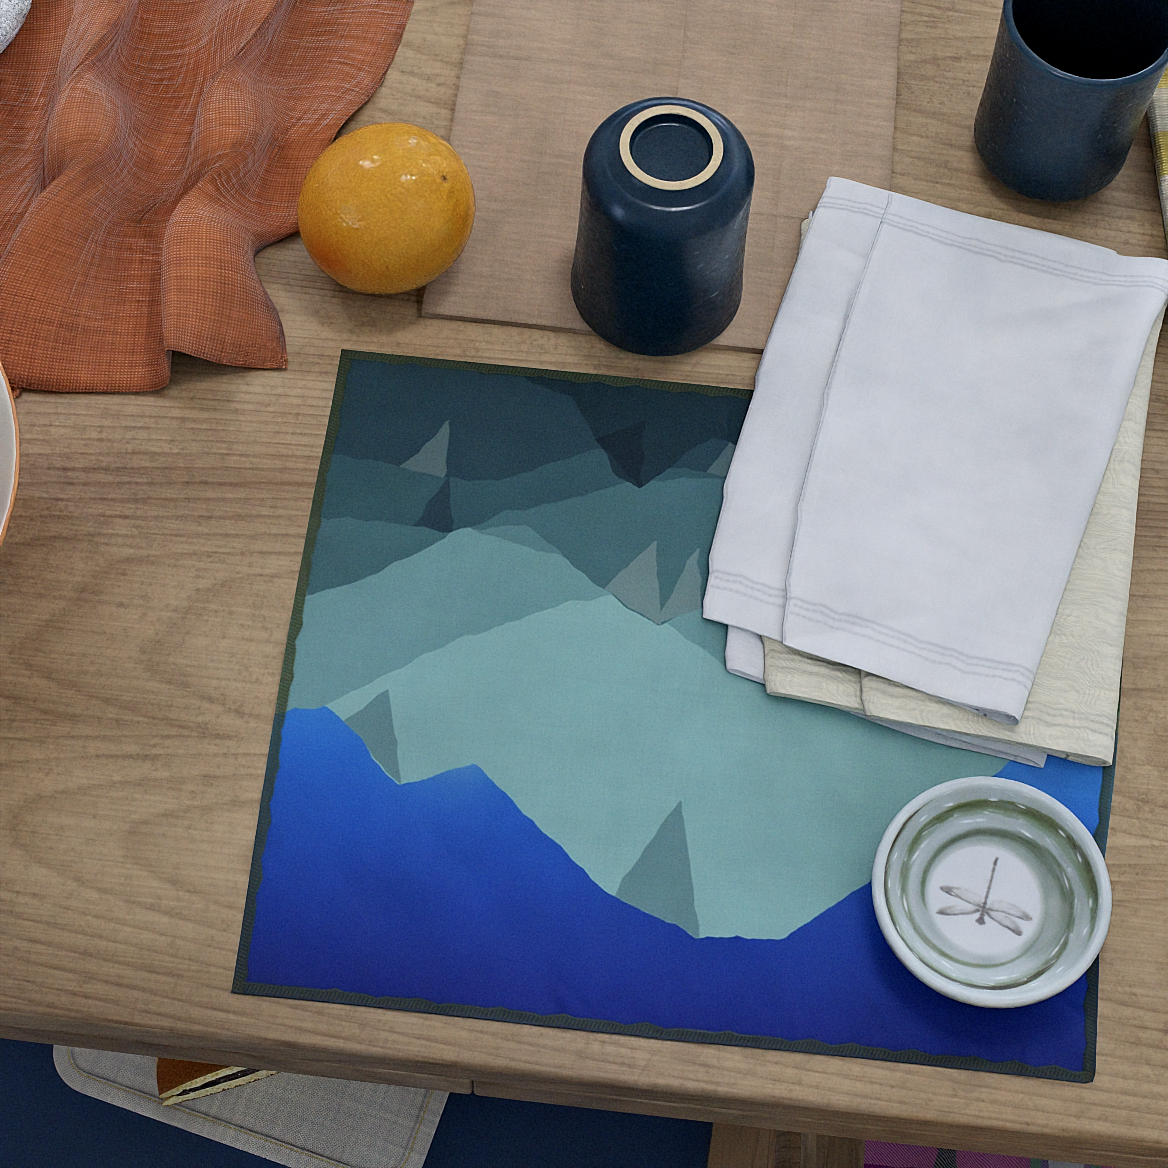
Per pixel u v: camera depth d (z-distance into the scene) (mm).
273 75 1115
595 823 960
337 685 983
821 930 942
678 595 1006
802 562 1000
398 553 1012
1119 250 1093
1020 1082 918
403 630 995
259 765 968
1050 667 983
